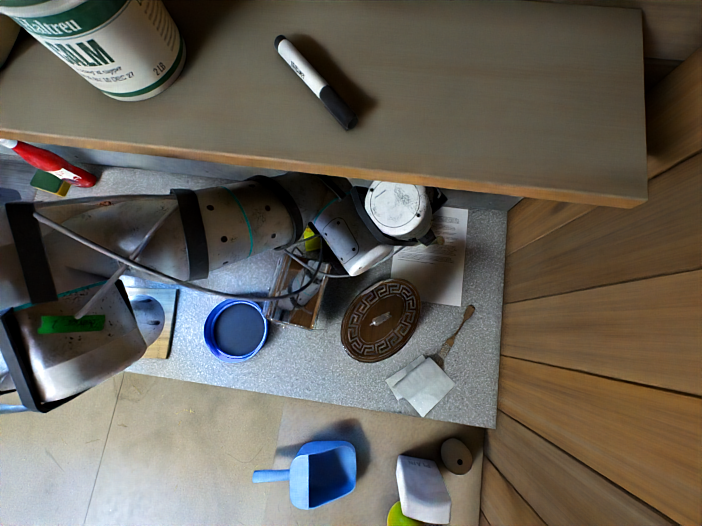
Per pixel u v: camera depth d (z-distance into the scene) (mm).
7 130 330
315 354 811
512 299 767
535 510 559
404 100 319
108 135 323
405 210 427
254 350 807
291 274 677
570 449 489
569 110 310
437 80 322
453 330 810
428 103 317
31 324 253
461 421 768
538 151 303
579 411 480
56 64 343
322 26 340
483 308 818
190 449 1630
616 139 303
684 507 312
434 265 844
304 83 327
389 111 317
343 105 300
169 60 315
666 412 343
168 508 1581
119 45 273
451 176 301
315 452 746
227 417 1653
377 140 311
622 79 315
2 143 720
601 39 324
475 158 304
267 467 1600
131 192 917
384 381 792
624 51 321
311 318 658
